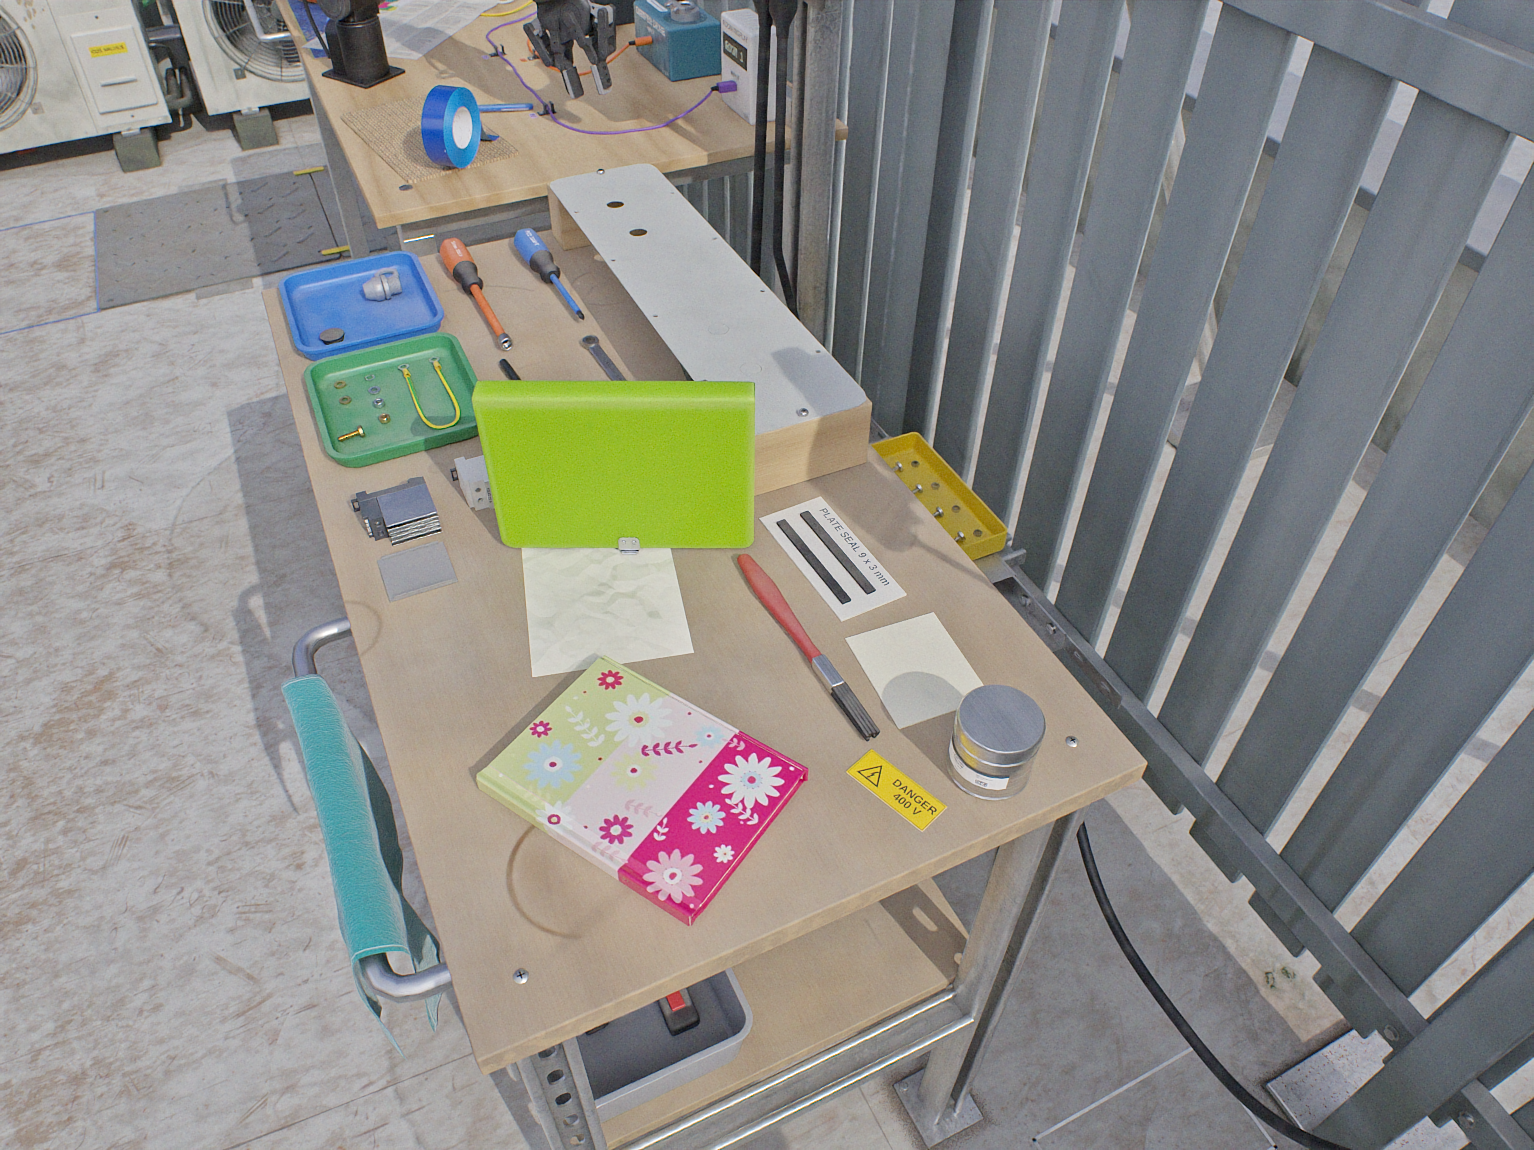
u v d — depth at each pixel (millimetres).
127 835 1575
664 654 851
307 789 1642
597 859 707
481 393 821
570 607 885
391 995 721
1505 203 2093
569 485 880
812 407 968
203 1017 1385
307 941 1466
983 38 1403
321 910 1500
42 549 2005
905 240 1586
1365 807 1186
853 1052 1079
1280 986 1445
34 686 1770
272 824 1596
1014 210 1460
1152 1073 1360
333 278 1240
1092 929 1504
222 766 1667
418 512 929
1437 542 1006
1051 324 1461
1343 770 1201
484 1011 645
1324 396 1077
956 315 1651
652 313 1076
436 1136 1291
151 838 1573
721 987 1052
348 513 962
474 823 739
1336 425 1074
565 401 822
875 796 761
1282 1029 1403
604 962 670
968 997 1080
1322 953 1274
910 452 1469
